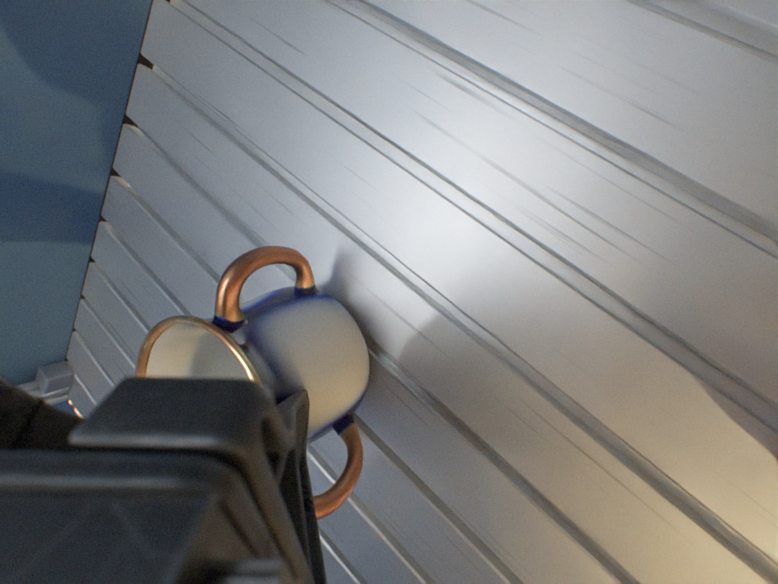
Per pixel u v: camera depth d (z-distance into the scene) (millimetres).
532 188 162
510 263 171
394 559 232
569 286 162
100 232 338
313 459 254
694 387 146
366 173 200
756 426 139
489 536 198
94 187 313
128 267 325
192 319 133
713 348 141
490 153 168
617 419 160
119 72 271
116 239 329
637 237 147
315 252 224
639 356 153
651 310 148
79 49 244
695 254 139
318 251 223
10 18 211
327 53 199
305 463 124
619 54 141
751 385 137
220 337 127
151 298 315
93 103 271
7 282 309
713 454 146
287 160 224
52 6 221
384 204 197
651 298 148
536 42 153
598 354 160
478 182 173
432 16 171
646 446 157
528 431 180
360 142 198
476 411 191
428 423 205
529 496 187
